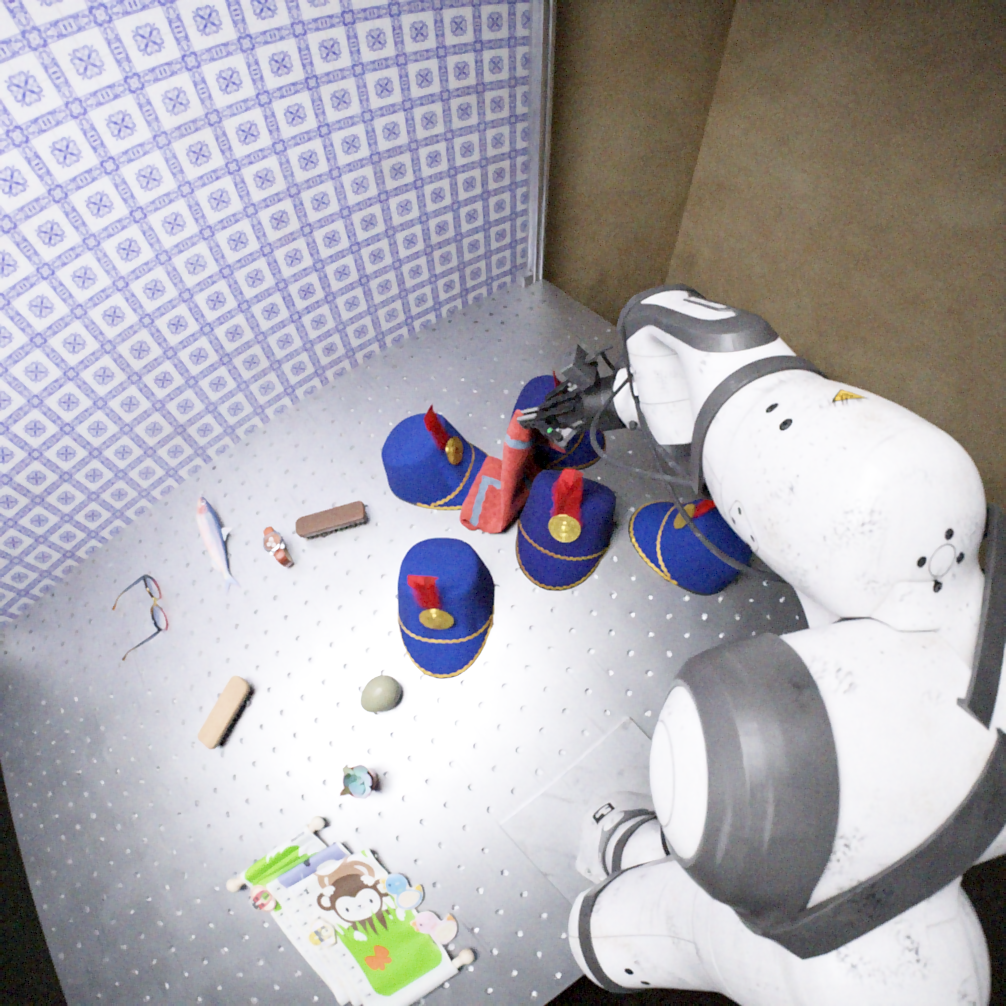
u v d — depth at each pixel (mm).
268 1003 459
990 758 86
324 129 613
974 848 81
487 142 832
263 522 895
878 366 1259
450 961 498
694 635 767
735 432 224
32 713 670
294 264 783
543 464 929
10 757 619
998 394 929
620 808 567
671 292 402
